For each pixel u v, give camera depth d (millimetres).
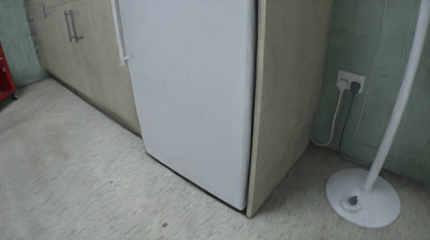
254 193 716
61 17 1207
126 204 835
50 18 1366
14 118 1456
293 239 692
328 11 797
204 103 651
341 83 905
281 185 906
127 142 1189
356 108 932
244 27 474
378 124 890
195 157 792
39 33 1730
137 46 753
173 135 826
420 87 724
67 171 986
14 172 959
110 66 989
